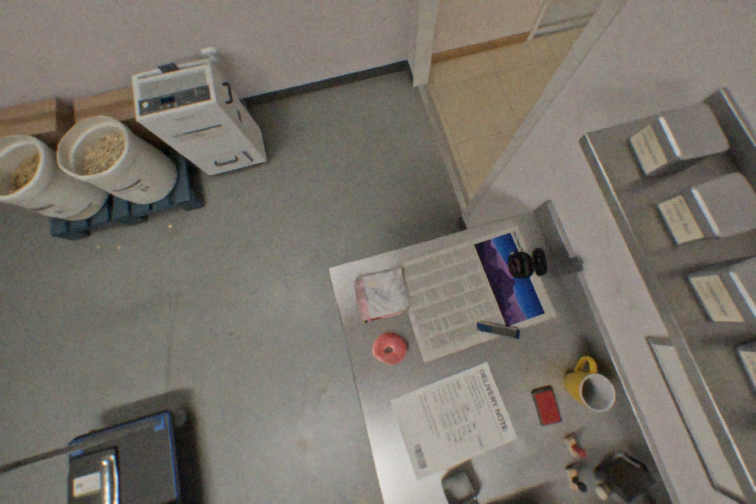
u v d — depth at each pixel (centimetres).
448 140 200.4
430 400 85.6
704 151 37.3
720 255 40.3
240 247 183.4
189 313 174.5
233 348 170.3
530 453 82.8
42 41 137.2
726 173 43.0
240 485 155.2
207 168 181.2
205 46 159.5
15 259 181.3
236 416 162.4
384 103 206.6
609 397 77.4
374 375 87.1
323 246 183.8
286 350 170.1
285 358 169.2
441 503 80.0
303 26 163.9
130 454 141.5
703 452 62.1
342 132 201.4
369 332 89.8
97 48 146.2
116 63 155.2
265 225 186.6
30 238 184.2
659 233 41.0
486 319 90.7
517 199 110.3
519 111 205.6
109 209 176.5
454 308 91.4
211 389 165.4
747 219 35.3
